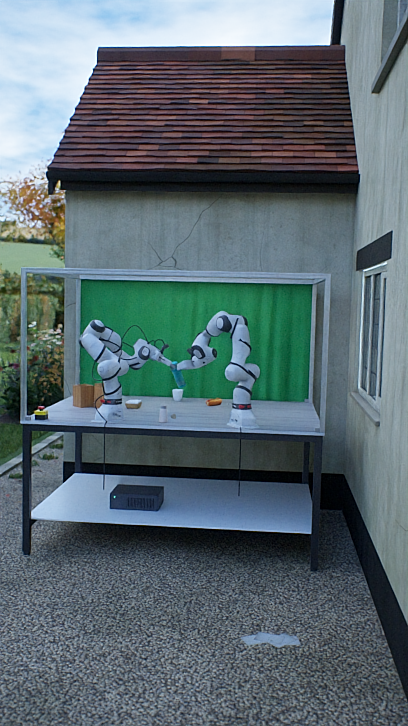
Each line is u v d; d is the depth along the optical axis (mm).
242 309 5629
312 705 2942
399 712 2906
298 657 3337
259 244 5615
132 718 2820
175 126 5960
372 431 4232
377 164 4378
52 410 4909
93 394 5109
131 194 5673
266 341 5621
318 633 3584
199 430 4390
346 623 3704
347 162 5408
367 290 5135
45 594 3974
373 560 4026
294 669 3227
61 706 2890
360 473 4707
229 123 5936
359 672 3214
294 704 2946
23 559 4494
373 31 4764
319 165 5431
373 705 2952
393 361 3592
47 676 3116
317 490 4366
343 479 5707
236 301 5621
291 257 5601
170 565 4453
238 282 5564
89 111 6198
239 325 4472
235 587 4135
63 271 4383
